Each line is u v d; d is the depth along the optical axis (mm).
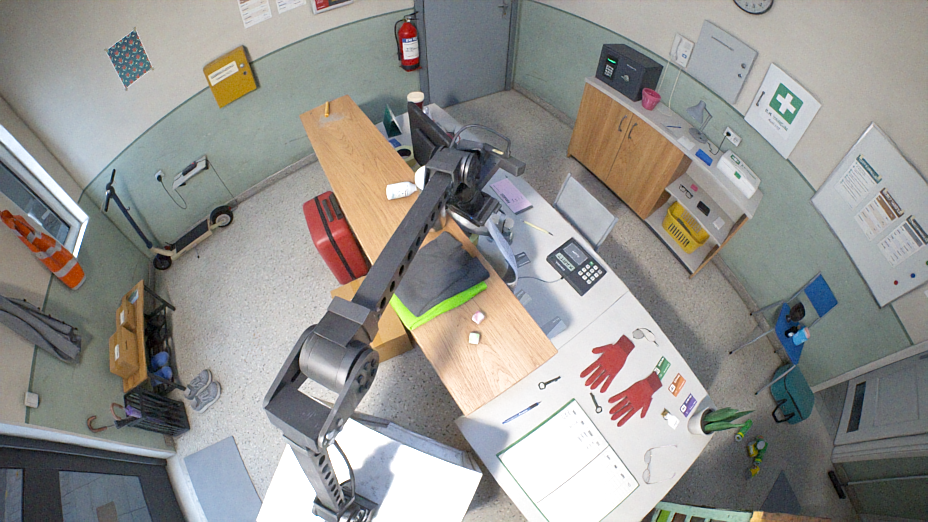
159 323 1591
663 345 990
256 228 2235
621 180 2182
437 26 2208
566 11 2028
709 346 1687
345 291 1640
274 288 1954
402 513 554
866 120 452
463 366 740
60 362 571
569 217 1436
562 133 2816
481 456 829
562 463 794
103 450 667
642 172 1957
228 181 2174
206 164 1911
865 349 706
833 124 665
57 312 649
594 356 987
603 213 1263
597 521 672
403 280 832
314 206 1649
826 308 1019
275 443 1414
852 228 743
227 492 1171
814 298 1114
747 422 1301
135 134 1242
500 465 812
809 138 869
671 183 1876
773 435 1220
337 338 319
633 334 1021
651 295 1915
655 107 1775
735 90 1187
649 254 2090
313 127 1274
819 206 960
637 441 816
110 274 1303
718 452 1276
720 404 1455
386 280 389
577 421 864
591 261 1142
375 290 380
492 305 824
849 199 718
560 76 2601
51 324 532
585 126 2218
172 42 1024
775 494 940
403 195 999
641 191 2052
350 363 303
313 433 253
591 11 1831
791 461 1042
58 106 573
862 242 685
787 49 714
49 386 442
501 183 1386
